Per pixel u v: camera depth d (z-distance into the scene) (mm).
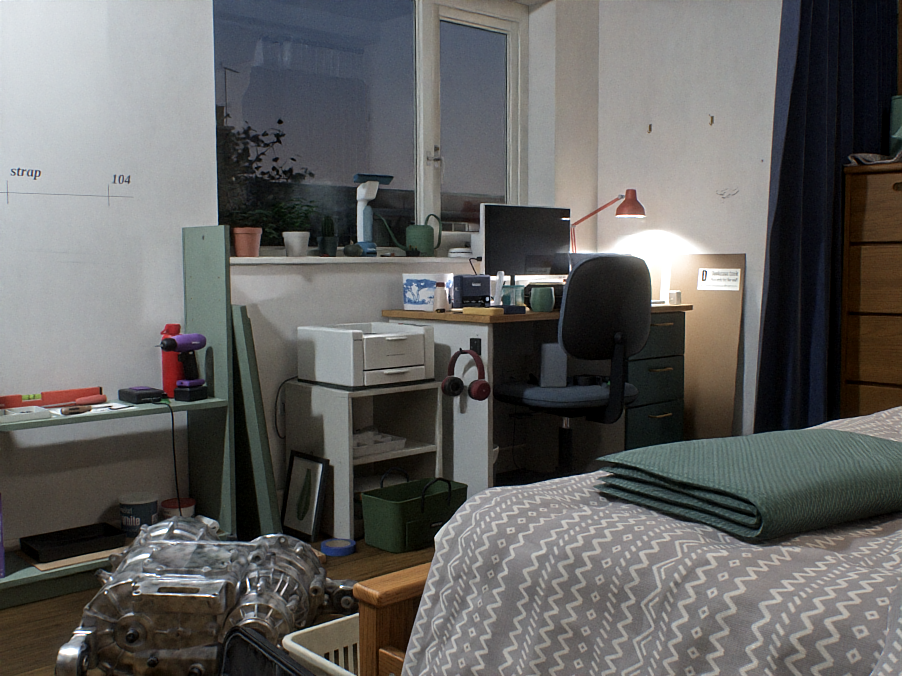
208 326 3040
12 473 2847
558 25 4307
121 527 2969
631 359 3832
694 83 4127
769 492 1127
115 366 3037
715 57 4044
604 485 1361
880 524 1209
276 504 3068
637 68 4344
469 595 1252
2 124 2771
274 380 3430
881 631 890
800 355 3121
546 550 1187
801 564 1039
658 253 4317
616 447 3887
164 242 3122
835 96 3085
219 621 2133
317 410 3266
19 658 2255
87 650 2053
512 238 3962
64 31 2872
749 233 3973
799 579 1002
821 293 3064
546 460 4181
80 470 2982
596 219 4561
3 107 2770
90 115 2938
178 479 3204
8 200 2795
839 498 1167
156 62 3068
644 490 1276
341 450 3174
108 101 2973
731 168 4018
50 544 2816
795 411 3098
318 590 2242
